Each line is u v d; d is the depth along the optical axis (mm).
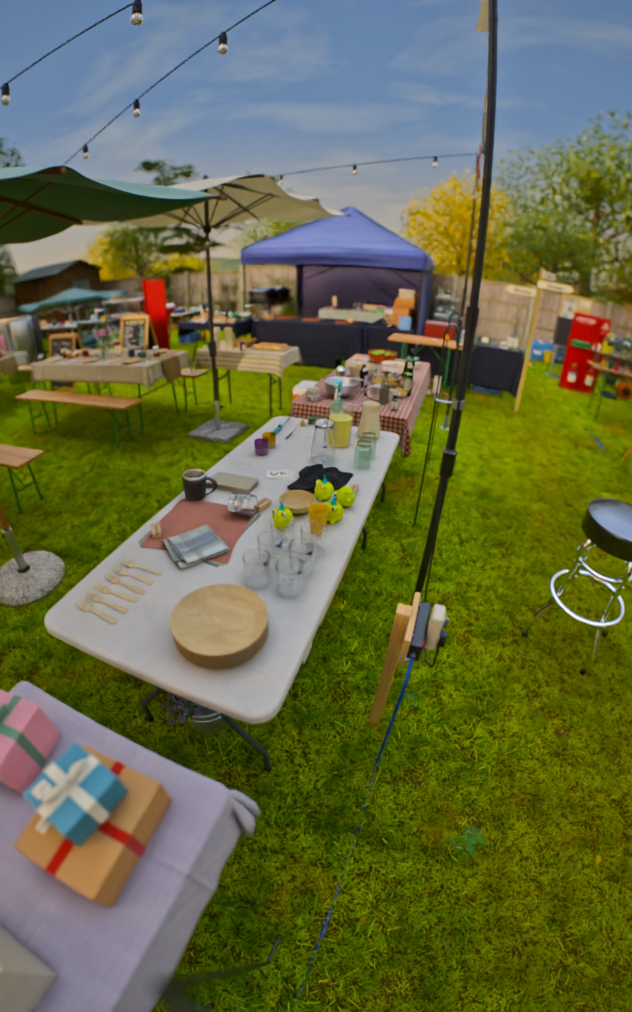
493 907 956
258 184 2305
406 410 2639
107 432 4269
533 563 2474
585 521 1621
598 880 960
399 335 5235
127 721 1569
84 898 518
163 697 1688
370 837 1202
